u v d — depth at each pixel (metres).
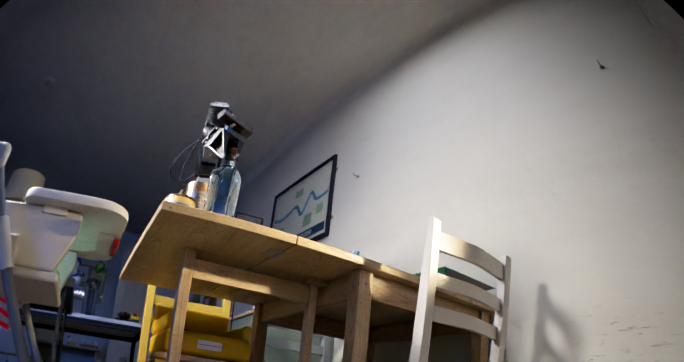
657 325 1.028
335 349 2.407
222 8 1.835
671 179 0.971
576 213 1.295
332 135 2.809
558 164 1.357
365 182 2.390
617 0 0.996
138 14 1.771
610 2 1.030
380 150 2.310
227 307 1.876
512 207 1.536
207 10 1.839
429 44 2.030
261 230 1.017
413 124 2.090
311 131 3.102
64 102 2.554
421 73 2.075
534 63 1.429
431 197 1.926
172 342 1.102
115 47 2.045
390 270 1.241
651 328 1.046
